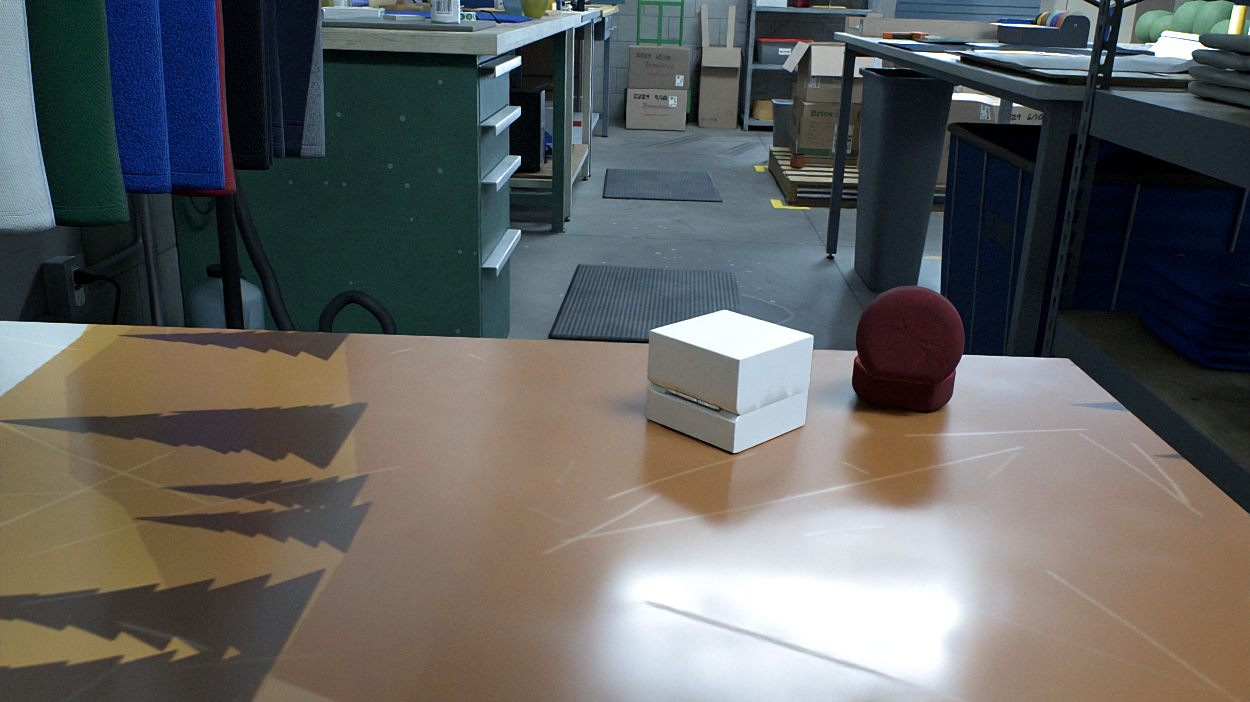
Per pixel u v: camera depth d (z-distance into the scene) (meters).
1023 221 2.143
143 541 0.429
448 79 2.377
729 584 0.413
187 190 1.350
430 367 0.635
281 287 2.547
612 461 0.517
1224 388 1.541
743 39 8.566
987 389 0.631
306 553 0.425
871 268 3.906
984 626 0.392
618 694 0.347
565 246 4.435
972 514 0.477
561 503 0.473
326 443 0.526
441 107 2.397
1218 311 1.580
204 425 0.542
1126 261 2.068
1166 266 1.712
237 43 1.361
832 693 0.351
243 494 0.471
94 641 0.364
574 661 0.363
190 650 0.361
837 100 5.917
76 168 1.055
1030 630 0.390
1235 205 2.021
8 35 0.897
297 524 0.447
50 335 0.667
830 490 0.495
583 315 3.479
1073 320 1.846
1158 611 0.405
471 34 2.316
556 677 0.354
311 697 0.340
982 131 2.741
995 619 0.396
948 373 0.565
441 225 2.484
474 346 0.674
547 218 4.957
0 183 0.925
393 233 2.494
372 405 0.575
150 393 0.580
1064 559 0.441
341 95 2.397
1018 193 2.159
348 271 2.528
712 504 0.477
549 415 0.570
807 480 0.504
